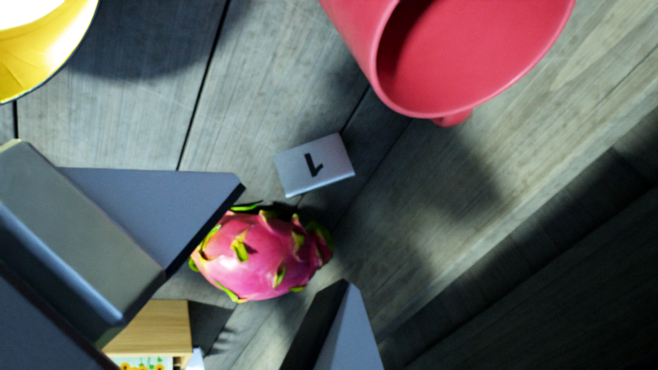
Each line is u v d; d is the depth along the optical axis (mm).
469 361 382
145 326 453
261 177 359
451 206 289
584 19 218
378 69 217
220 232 350
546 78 234
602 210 318
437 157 304
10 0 218
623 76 199
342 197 393
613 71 203
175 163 334
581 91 217
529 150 240
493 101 265
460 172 284
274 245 344
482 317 373
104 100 284
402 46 238
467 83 207
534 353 328
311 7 256
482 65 206
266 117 313
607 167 320
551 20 178
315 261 358
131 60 266
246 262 338
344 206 403
